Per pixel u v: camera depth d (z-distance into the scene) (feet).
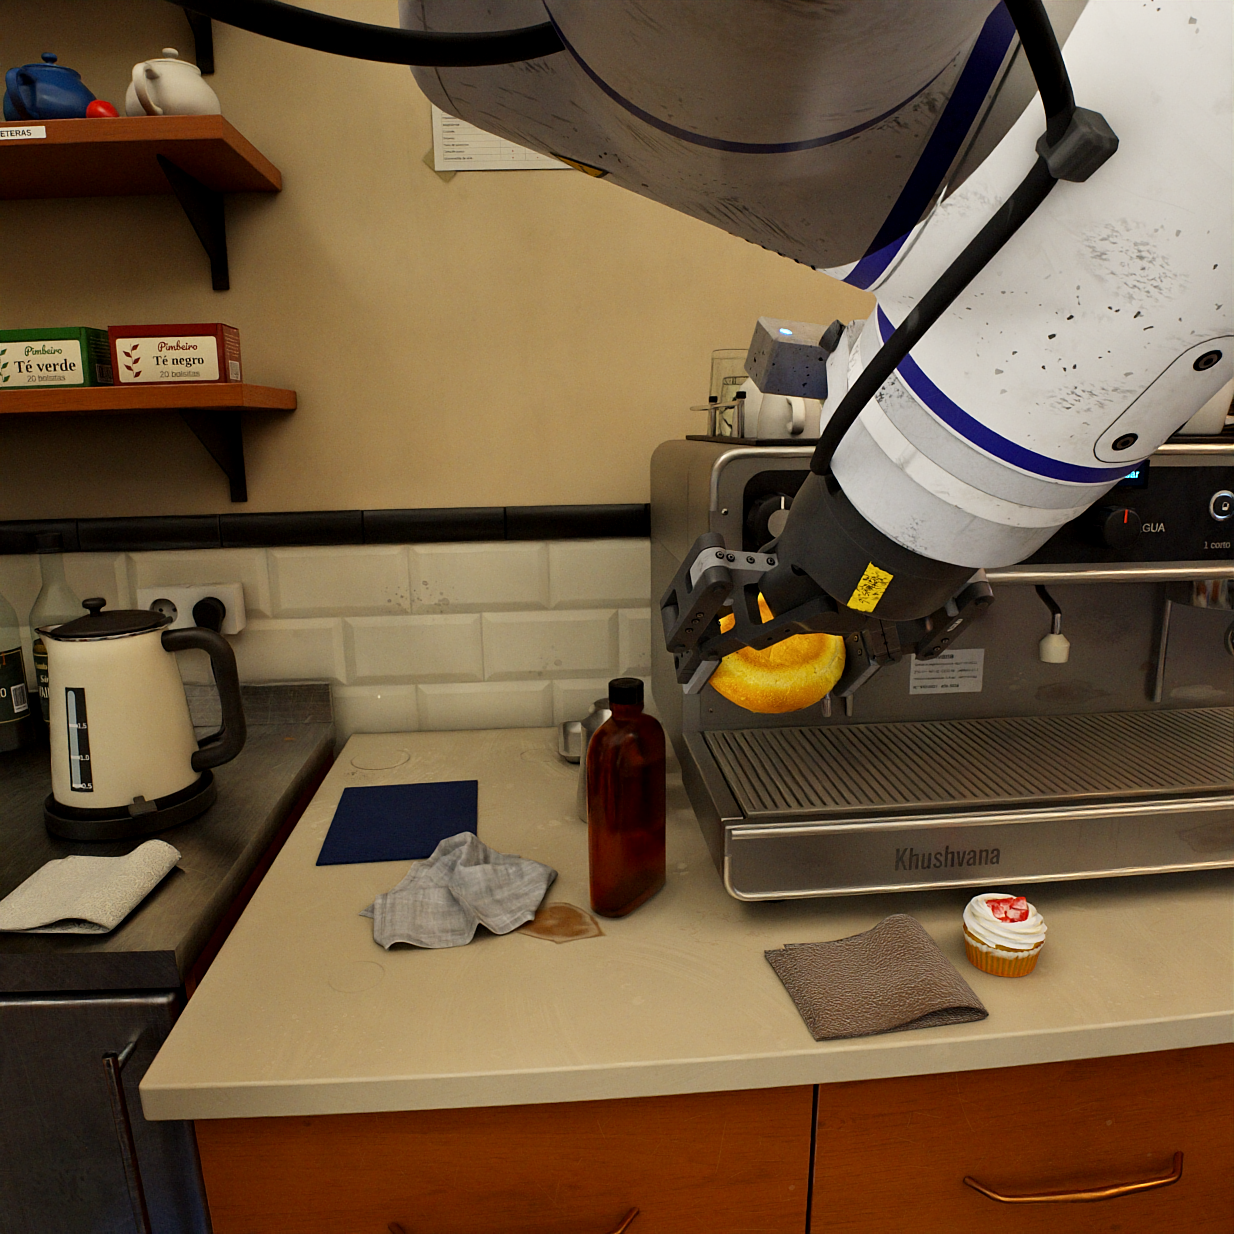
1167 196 0.641
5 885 2.753
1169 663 3.397
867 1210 2.346
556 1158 2.236
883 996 2.249
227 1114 2.032
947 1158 2.330
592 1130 2.226
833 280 4.146
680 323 4.136
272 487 4.149
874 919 2.678
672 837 3.247
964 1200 2.366
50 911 2.520
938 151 0.665
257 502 4.158
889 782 2.816
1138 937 2.534
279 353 4.030
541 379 4.141
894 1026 2.164
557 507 4.253
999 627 3.312
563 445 4.211
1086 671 3.376
